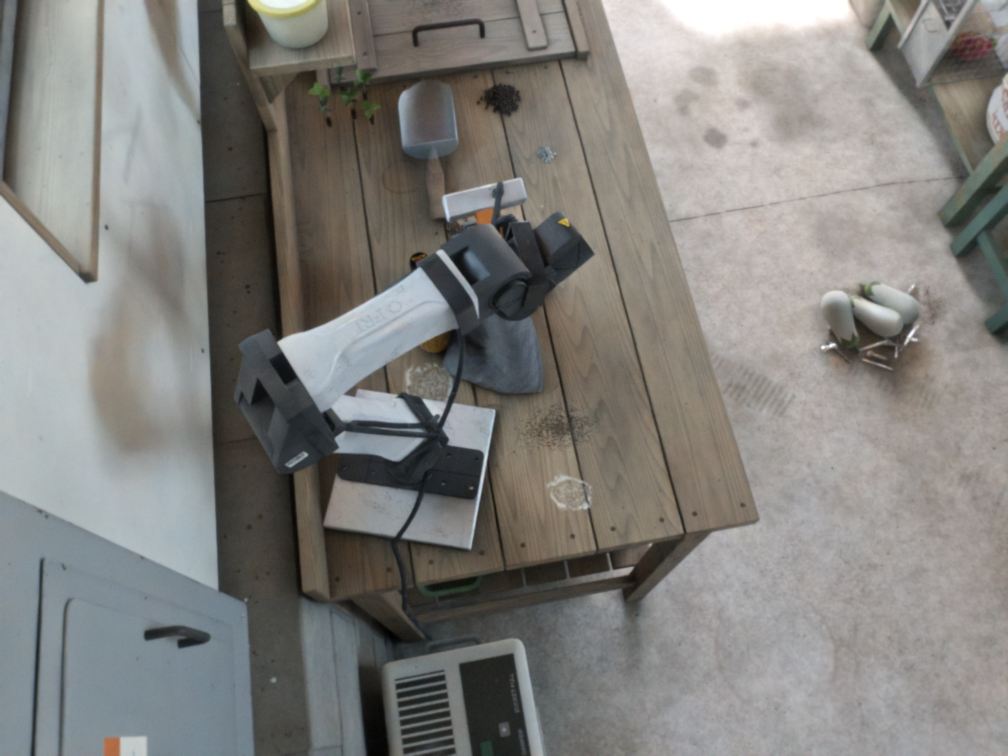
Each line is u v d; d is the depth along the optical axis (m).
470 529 1.116
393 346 0.769
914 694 1.875
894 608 1.951
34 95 0.874
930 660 1.905
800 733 1.840
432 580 1.105
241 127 1.342
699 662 1.898
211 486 1.082
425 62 1.446
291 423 0.717
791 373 2.193
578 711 1.853
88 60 0.894
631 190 1.362
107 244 0.868
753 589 1.966
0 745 0.384
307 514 1.053
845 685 1.881
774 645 1.915
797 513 2.041
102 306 0.829
